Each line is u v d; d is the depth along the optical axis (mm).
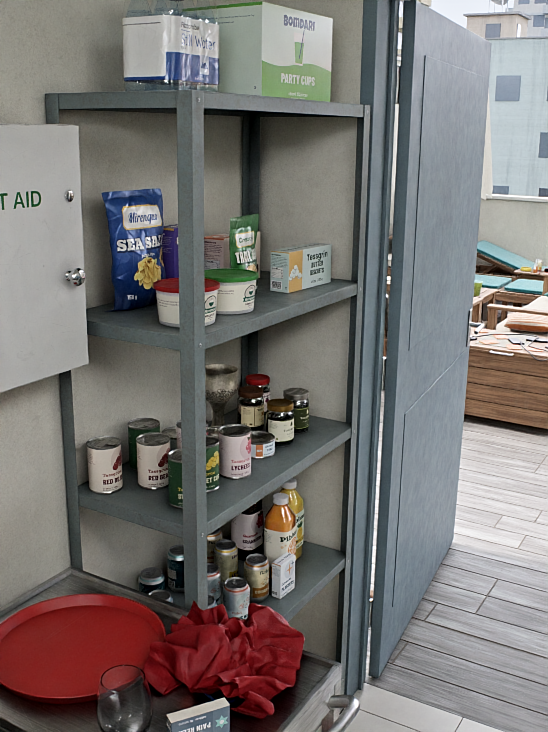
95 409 1906
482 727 2492
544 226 9054
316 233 2273
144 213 1788
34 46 1587
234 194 2265
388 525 2554
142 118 1892
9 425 1684
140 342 1644
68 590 1728
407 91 2210
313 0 2122
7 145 1381
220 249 2047
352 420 2277
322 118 2186
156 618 1599
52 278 1520
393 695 2639
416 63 2211
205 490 1684
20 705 1372
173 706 1380
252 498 1863
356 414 2295
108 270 1873
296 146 2243
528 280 8130
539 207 9034
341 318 2293
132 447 1955
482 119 3090
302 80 1910
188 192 1501
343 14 2090
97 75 1747
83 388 1860
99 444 1840
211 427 2146
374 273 2268
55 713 1356
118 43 1786
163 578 2068
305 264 2066
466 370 3407
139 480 1878
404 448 2601
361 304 2212
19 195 1421
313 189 2247
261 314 1785
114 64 1785
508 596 3222
